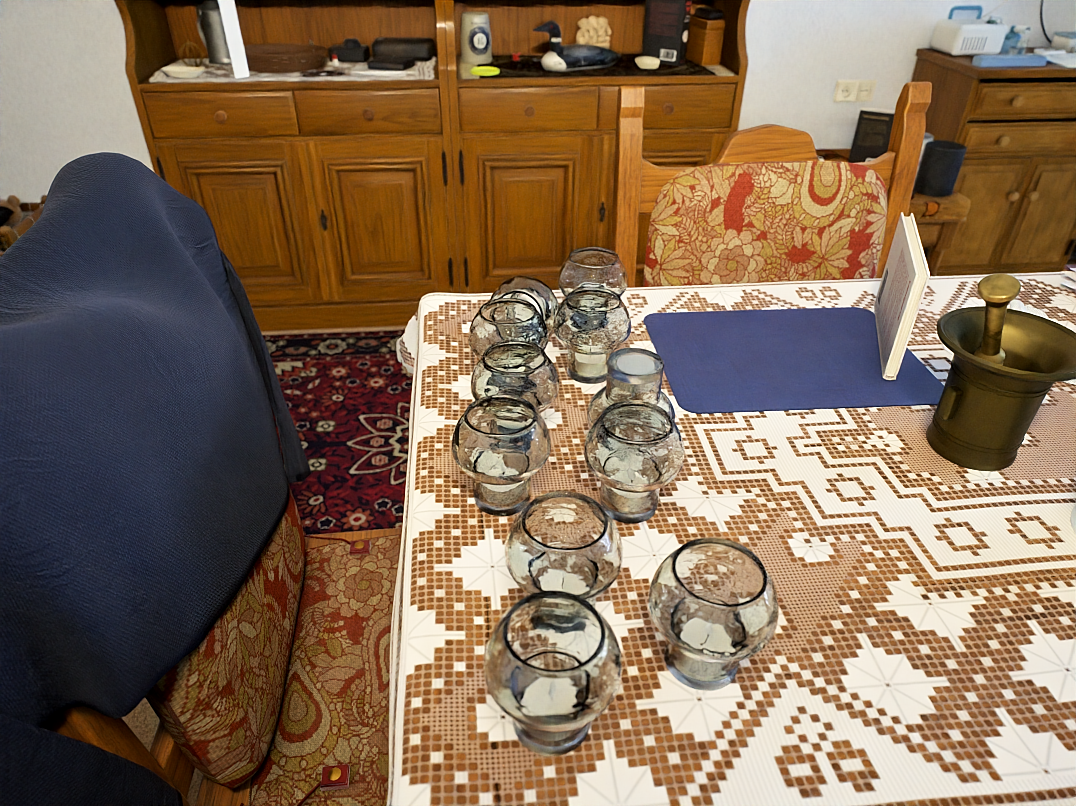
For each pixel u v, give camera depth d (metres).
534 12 2.415
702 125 2.304
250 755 0.737
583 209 2.420
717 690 0.554
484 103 2.204
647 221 2.452
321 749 0.801
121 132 2.510
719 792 0.488
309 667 0.887
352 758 0.794
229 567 0.705
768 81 2.616
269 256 2.397
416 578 0.637
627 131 1.124
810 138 1.159
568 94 2.212
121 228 0.744
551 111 2.235
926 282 0.827
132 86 2.093
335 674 0.878
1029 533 0.692
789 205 1.133
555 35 2.207
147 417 0.613
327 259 2.433
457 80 2.162
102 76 2.410
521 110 2.225
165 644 0.588
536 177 2.339
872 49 2.588
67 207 0.707
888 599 0.626
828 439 0.810
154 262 0.762
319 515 1.797
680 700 0.547
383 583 0.993
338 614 0.951
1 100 2.421
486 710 0.539
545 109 2.230
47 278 0.670
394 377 2.305
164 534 0.597
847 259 1.180
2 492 0.469
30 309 0.629
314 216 2.342
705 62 2.329
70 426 0.535
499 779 0.499
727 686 0.557
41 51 2.354
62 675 0.528
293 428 0.984
